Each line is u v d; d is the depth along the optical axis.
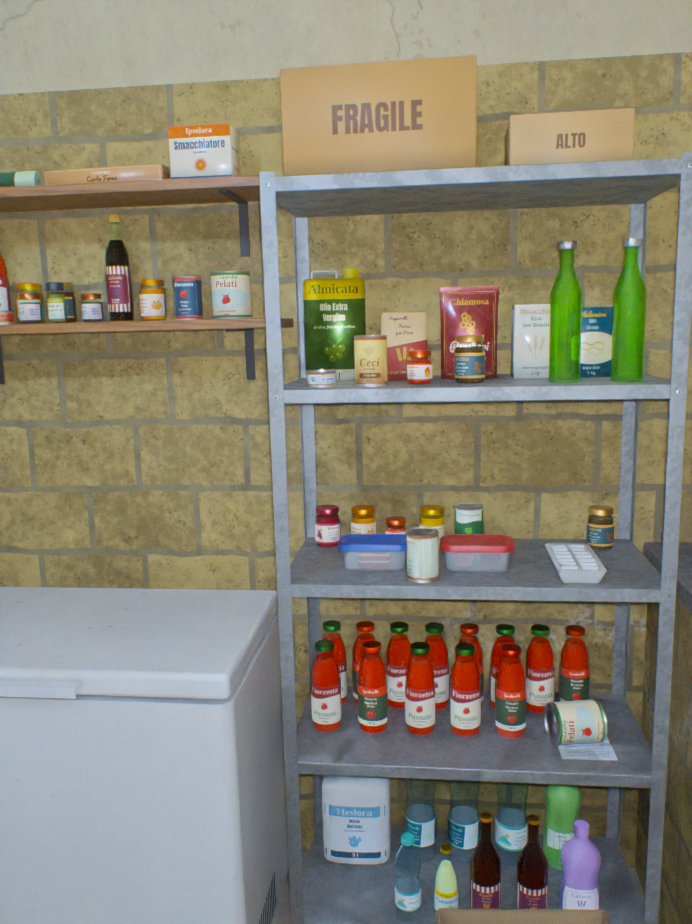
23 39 1.954
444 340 1.846
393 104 1.576
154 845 1.654
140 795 1.636
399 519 1.988
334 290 1.819
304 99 1.597
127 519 2.189
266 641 1.904
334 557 1.931
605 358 1.800
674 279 1.914
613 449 2.005
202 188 1.788
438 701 2.027
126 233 2.044
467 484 2.064
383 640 2.169
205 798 1.620
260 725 1.837
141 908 1.686
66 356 2.123
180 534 2.180
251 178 1.770
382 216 1.964
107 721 1.613
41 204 1.955
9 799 1.674
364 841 2.082
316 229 1.988
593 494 2.031
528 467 2.038
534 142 1.617
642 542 2.040
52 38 1.947
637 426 1.947
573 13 1.812
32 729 1.636
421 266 1.976
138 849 1.660
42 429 2.169
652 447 1.993
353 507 2.002
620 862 2.084
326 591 1.730
